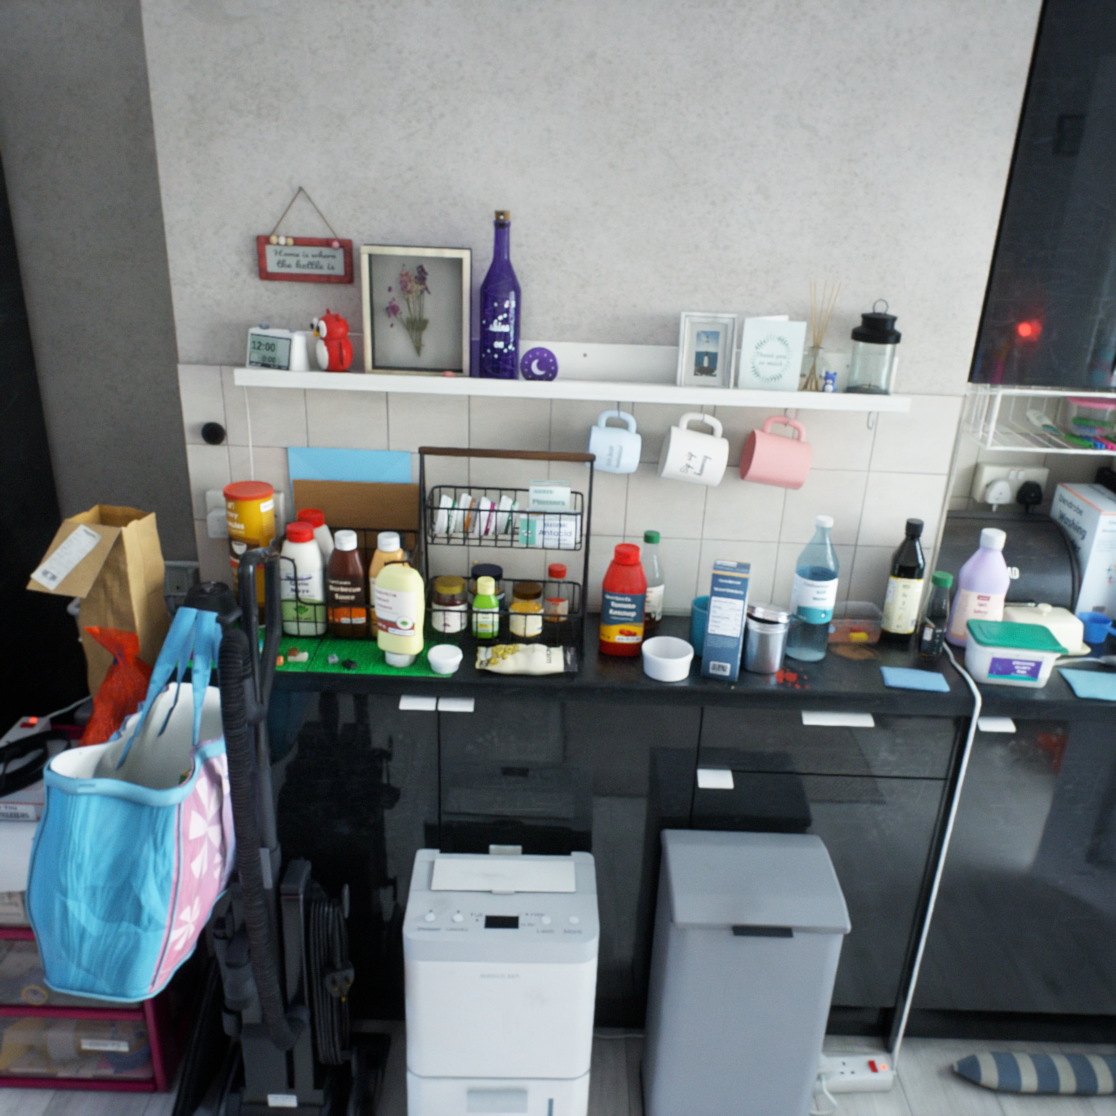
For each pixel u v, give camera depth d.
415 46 1.657
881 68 1.667
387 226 1.767
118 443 2.274
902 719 1.815
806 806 1.889
